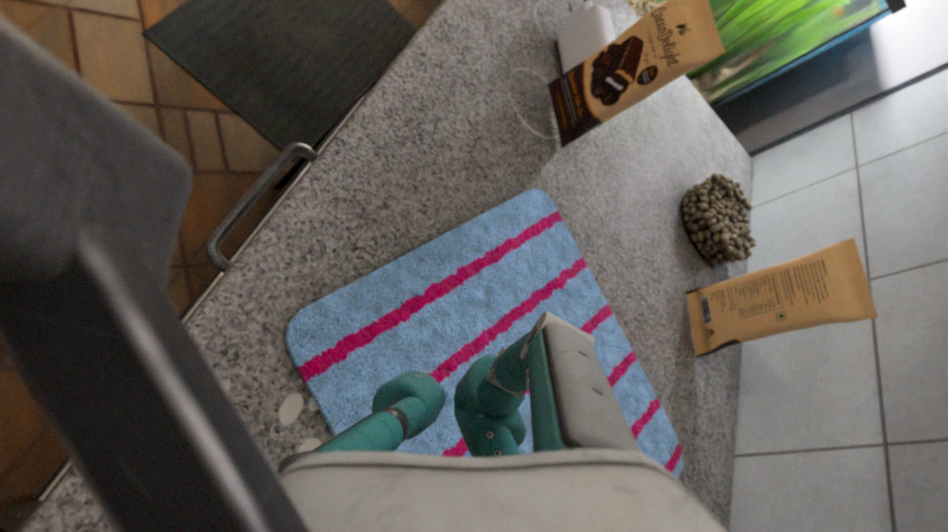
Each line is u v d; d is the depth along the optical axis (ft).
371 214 1.399
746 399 2.182
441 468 0.212
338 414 1.167
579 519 0.182
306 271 1.245
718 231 2.278
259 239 1.203
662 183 2.353
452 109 1.702
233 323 1.114
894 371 1.846
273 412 1.108
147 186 0.182
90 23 3.988
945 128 2.305
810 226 2.500
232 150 4.348
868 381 1.887
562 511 0.185
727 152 2.870
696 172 2.581
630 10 2.691
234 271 1.149
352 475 0.206
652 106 2.517
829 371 2.009
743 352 2.332
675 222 2.318
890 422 1.757
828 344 2.078
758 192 2.897
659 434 1.794
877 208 2.300
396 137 1.529
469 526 0.180
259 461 0.173
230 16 4.690
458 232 1.532
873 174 2.427
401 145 1.531
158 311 0.168
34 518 0.851
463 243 1.531
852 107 2.770
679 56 1.623
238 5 4.771
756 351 2.289
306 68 4.998
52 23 3.832
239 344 1.109
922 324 1.876
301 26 5.110
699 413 1.998
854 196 2.426
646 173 2.298
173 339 0.167
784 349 2.200
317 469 0.212
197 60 4.385
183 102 4.227
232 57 4.578
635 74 1.727
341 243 1.321
